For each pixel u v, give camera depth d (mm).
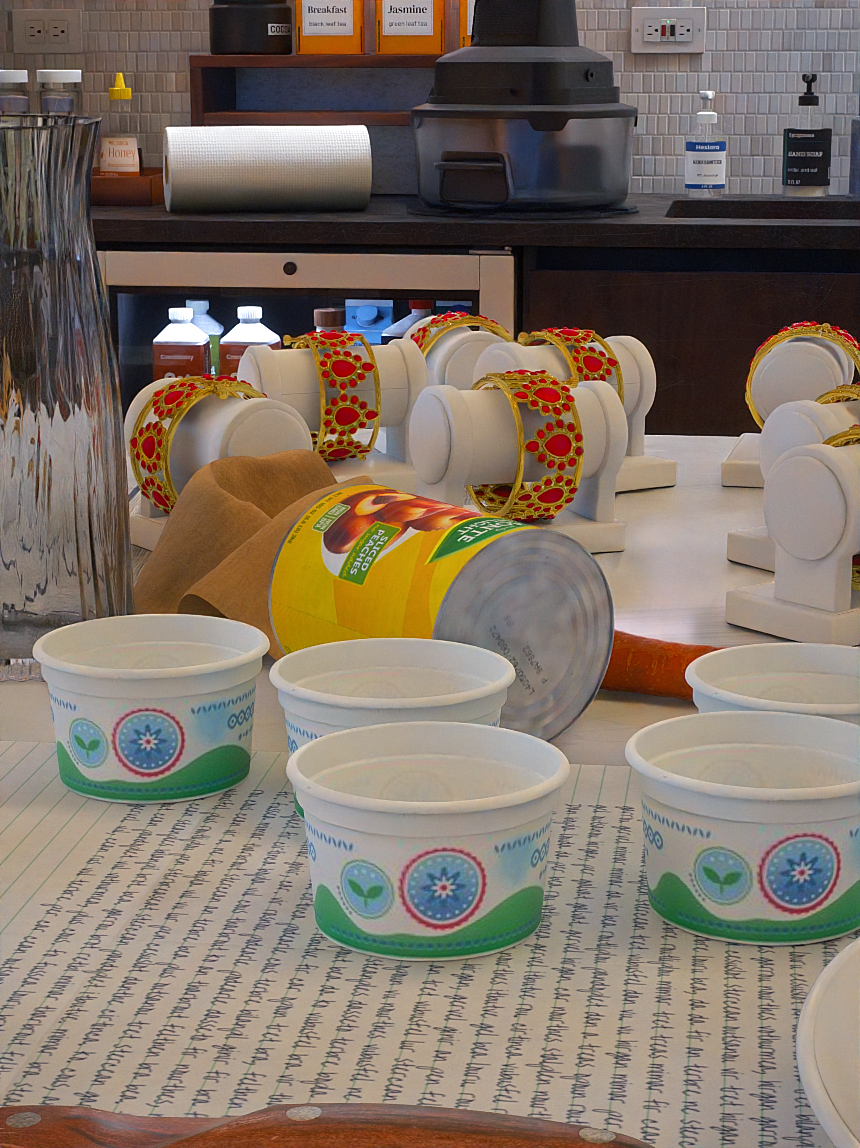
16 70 3497
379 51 3433
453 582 737
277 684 684
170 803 713
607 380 1217
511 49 3062
